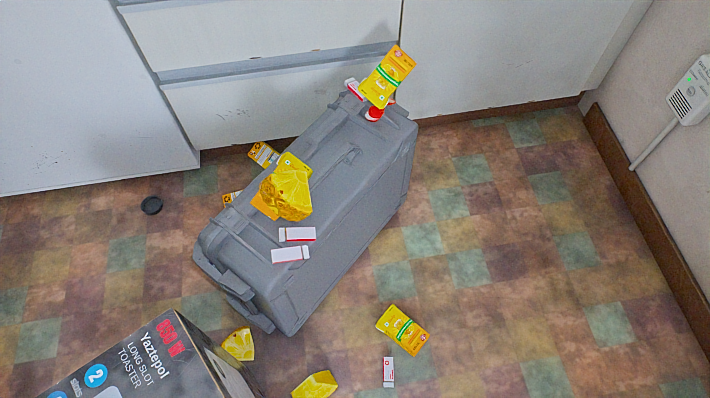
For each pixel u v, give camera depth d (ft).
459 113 4.169
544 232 3.725
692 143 3.116
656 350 3.264
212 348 2.242
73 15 2.545
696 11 2.930
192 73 3.115
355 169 2.760
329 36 2.975
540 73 3.629
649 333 3.322
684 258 3.342
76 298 3.520
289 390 3.175
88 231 3.797
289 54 3.050
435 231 3.745
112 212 3.880
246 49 2.955
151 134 3.478
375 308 3.444
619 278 3.527
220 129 3.577
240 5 2.676
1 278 3.609
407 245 3.689
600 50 3.514
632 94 3.615
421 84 3.511
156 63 2.934
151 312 3.457
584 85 3.854
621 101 3.753
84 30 2.635
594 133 4.110
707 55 2.798
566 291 3.484
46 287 3.567
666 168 3.381
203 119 3.449
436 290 3.504
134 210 3.886
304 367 3.247
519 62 3.480
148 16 2.640
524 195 3.895
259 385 3.194
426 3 2.878
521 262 3.603
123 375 1.795
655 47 3.310
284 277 2.477
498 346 3.295
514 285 3.513
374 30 2.993
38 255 3.699
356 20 2.901
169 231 3.785
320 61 3.188
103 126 3.322
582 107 4.296
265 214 2.540
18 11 2.474
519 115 4.315
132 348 1.844
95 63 2.842
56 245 3.740
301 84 3.303
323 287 3.213
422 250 3.666
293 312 2.963
